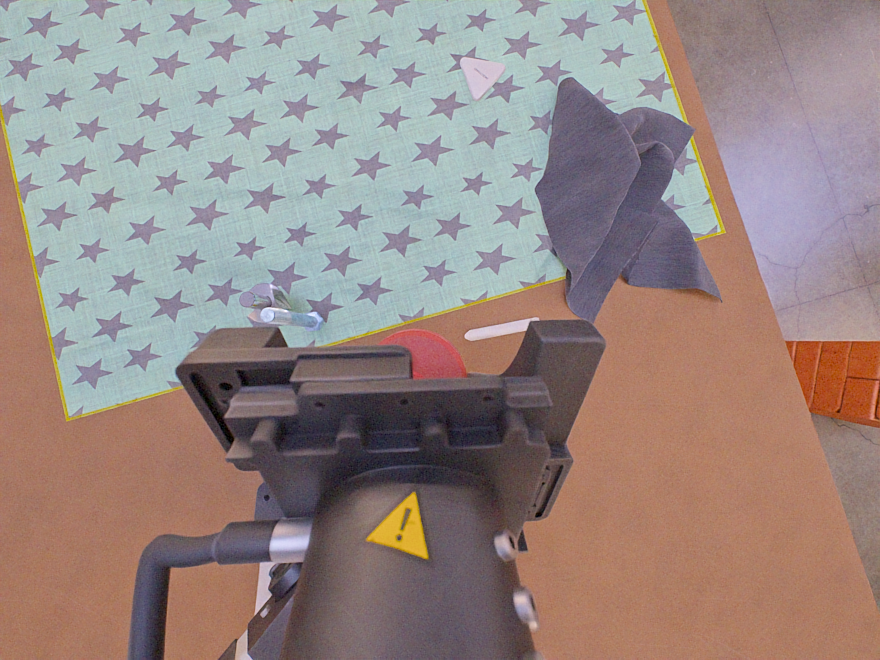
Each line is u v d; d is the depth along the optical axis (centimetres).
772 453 31.1
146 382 32.1
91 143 33.5
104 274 32.7
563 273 32.2
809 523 30.7
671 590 30.5
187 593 31.0
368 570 6.4
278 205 32.9
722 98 125.6
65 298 32.6
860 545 116.2
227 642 30.7
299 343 32.1
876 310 120.6
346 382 7.5
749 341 31.7
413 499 7.4
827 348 91.9
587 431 31.4
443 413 7.8
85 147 33.4
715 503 30.9
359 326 32.1
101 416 32.0
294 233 32.7
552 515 31.0
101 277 32.7
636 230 30.3
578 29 33.5
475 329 31.4
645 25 33.4
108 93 33.7
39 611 31.1
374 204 32.8
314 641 5.9
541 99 33.1
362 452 7.7
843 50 126.1
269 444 7.3
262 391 8.2
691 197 32.4
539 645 30.4
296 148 33.2
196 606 31.0
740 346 31.7
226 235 32.8
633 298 32.0
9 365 32.4
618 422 31.4
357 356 8.4
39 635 31.0
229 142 33.3
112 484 31.7
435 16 33.8
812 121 124.7
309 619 6.2
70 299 32.6
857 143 124.1
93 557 31.3
